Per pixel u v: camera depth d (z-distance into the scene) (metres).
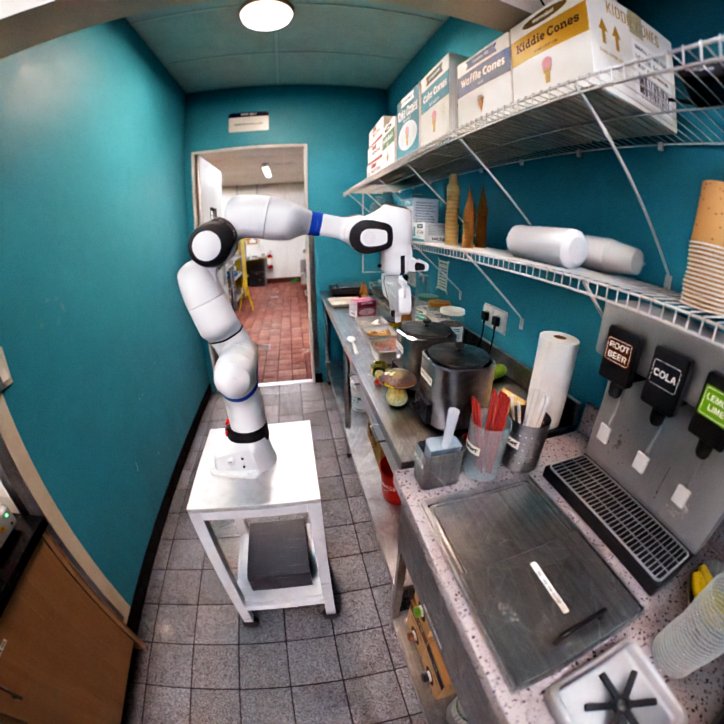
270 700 0.832
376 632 1.139
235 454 0.931
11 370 0.627
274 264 8.850
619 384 0.542
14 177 0.549
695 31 0.289
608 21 0.312
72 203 0.895
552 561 0.516
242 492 0.882
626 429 0.633
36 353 0.752
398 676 0.954
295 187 8.155
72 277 0.958
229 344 0.871
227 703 0.789
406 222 0.814
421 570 0.716
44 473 0.725
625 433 0.636
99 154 1.018
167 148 1.825
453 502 0.695
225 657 0.970
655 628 0.339
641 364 0.512
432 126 0.975
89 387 1.074
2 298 0.583
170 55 1.341
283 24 1.201
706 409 0.355
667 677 0.253
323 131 2.408
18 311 0.660
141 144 1.420
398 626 1.068
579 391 0.947
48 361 0.817
